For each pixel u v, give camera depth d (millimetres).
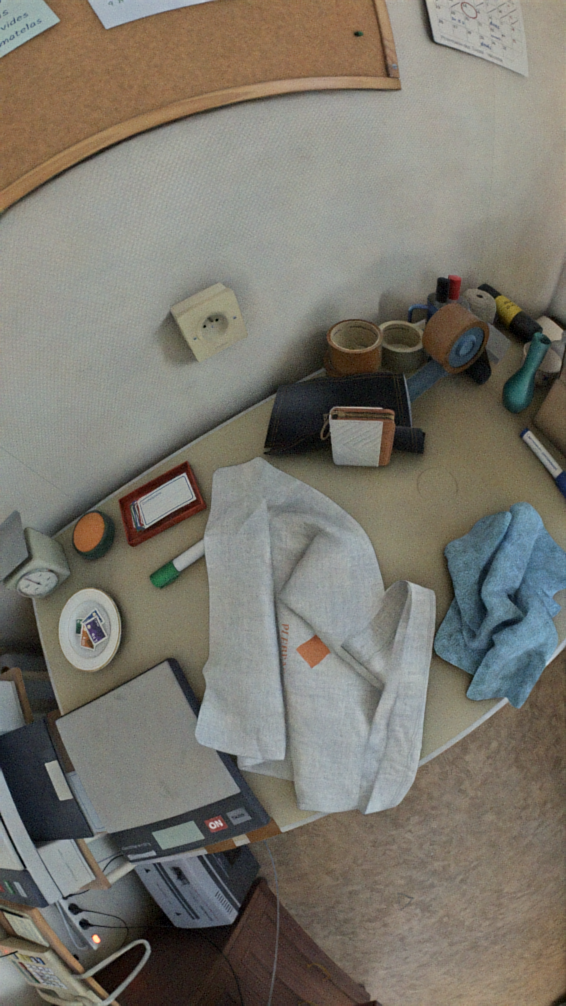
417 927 486
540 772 686
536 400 470
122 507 547
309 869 730
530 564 363
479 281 599
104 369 417
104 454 533
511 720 815
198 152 238
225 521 485
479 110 225
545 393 471
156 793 325
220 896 513
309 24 101
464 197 392
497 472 440
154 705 380
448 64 149
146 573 498
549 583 342
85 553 510
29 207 202
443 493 448
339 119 241
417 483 463
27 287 272
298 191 324
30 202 198
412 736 321
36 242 238
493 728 823
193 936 402
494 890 486
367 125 254
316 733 341
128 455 564
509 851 565
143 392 482
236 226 339
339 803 300
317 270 444
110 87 126
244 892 591
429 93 205
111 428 501
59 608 506
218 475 539
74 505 583
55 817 336
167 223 300
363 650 363
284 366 581
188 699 382
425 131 268
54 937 172
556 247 575
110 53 89
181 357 468
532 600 296
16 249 231
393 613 386
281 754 340
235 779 327
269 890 662
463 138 280
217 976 232
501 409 479
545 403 405
